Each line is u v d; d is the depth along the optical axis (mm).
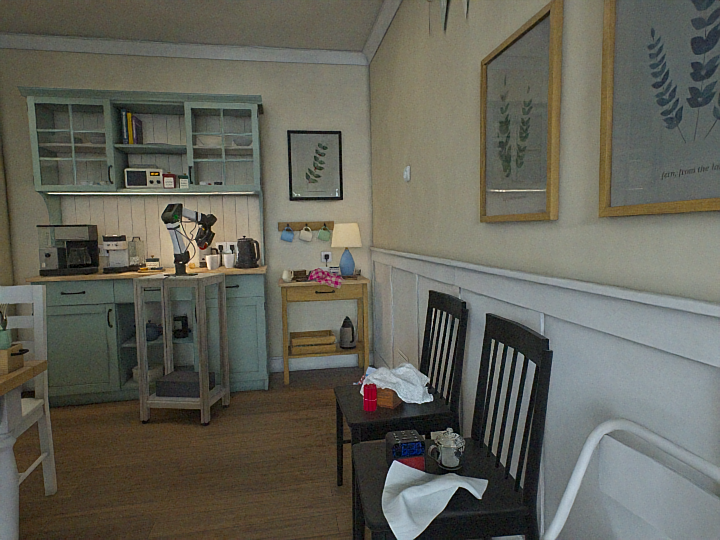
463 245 1954
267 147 3728
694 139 849
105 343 3195
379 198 3599
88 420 2954
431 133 2318
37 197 3486
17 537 1485
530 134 1388
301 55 3694
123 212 3560
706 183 828
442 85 2143
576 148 1194
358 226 3893
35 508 2026
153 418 2951
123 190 3282
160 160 3577
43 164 3264
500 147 1577
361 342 3887
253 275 3315
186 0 2891
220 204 3671
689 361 882
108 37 3415
